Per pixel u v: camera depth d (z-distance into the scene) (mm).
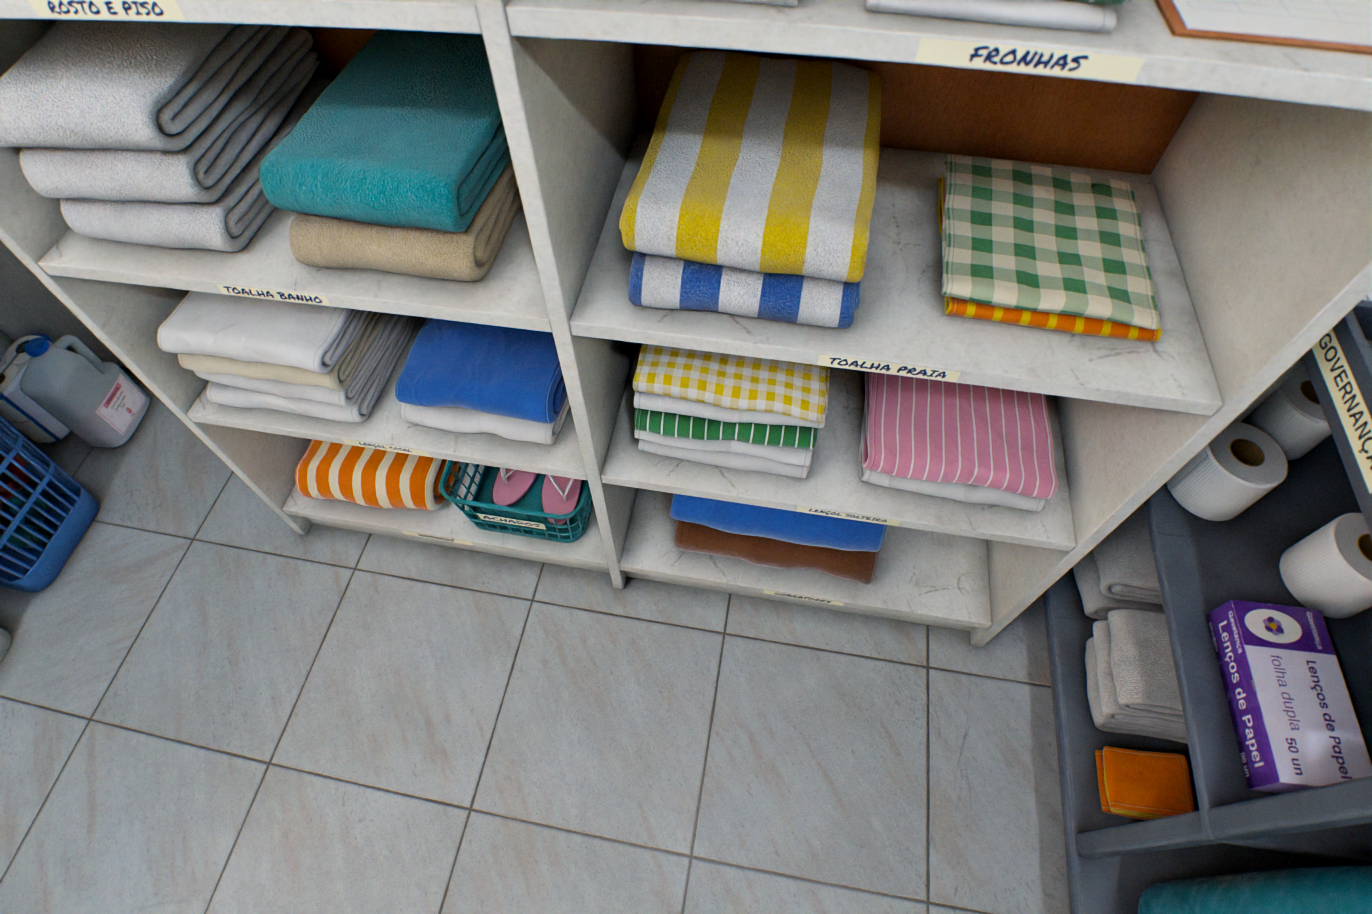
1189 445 769
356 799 1259
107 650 1423
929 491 1024
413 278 845
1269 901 713
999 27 478
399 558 1520
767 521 1192
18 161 846
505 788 1263
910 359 753
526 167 628
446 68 845
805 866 1181
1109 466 933
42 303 1658
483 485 1470
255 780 1280
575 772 1275
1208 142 792
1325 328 605
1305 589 888
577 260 798
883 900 1150
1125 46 462
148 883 1189
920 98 897
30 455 1472
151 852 1216
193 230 840
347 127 786
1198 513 973
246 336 1021
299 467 1397
